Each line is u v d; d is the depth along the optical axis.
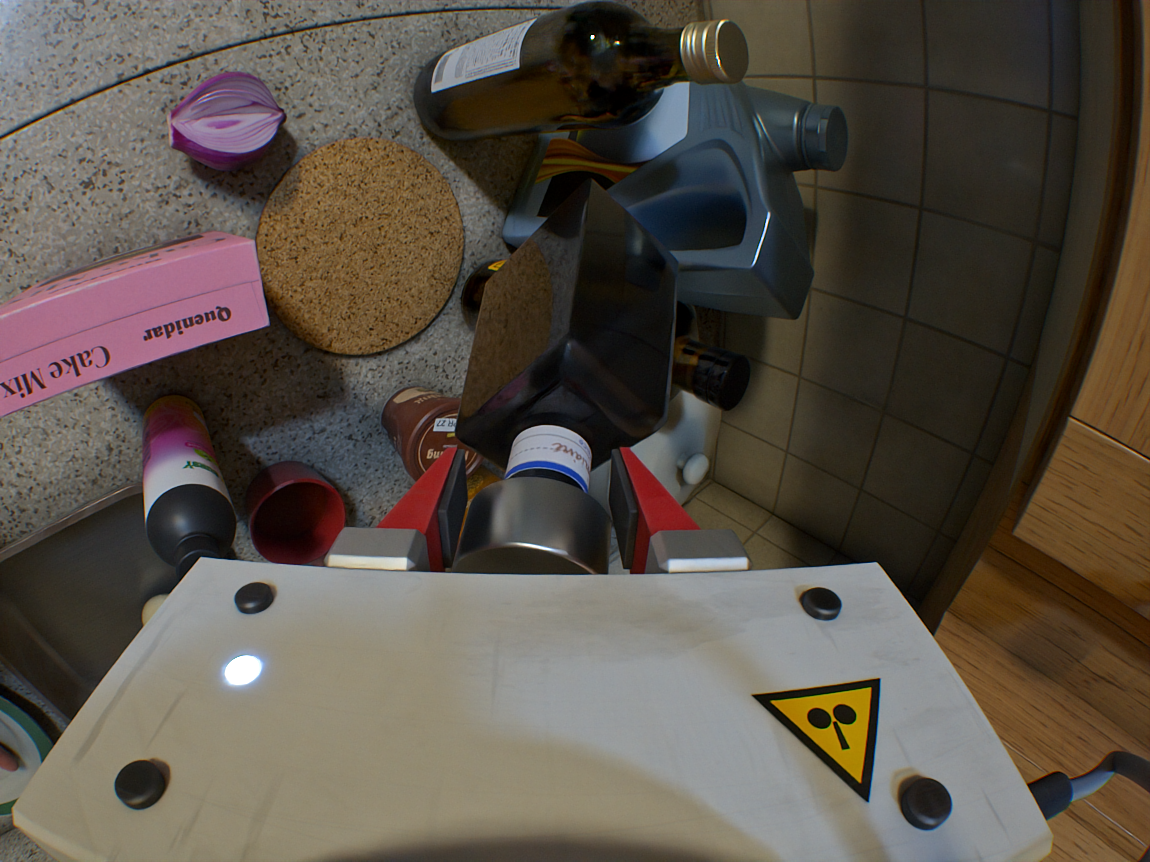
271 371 0.414
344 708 0.055
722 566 0.082
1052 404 0.120
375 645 0.065
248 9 0.266
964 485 0.387
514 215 0.464
